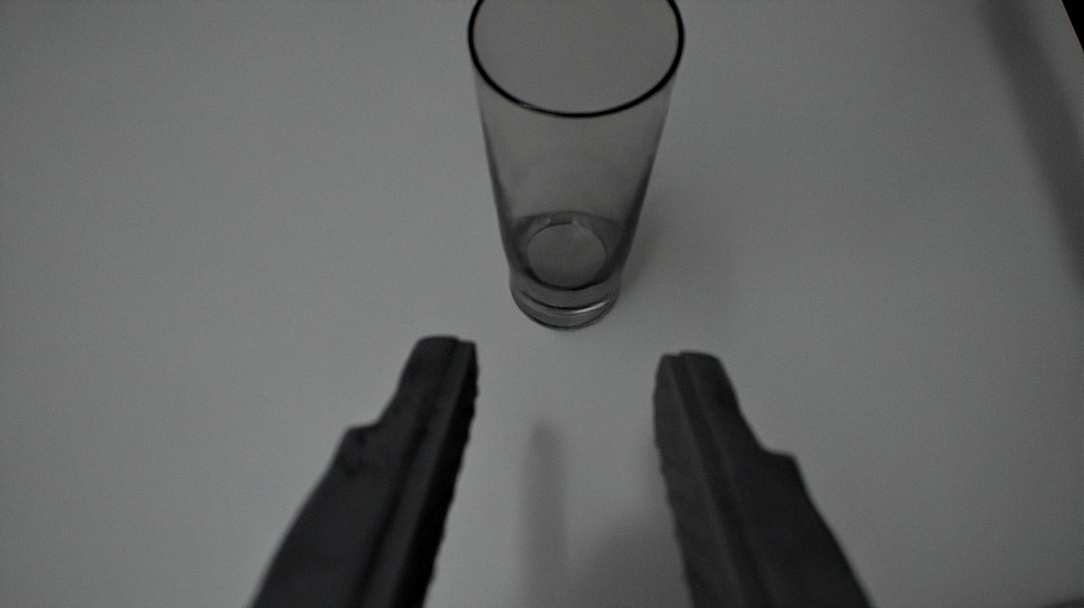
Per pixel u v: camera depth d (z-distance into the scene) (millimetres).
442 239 319
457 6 376
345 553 73
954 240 317
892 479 274
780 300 306
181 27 370
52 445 281
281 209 325
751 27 369
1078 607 256
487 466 277
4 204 327
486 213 324
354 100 351
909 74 356
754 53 362
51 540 267
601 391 289
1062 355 295
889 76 355
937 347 296
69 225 322
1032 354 295
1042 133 340
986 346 296
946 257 314
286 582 70
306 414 286
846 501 271
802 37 366
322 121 346
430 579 90
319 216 324
